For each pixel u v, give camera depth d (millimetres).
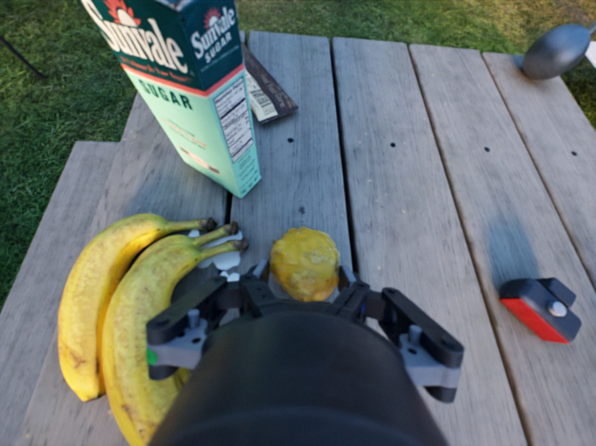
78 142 599
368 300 139
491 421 195
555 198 296
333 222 252
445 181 287
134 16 110
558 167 315
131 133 272
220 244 212
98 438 169
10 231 908
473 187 288
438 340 93
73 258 492
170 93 147
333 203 261
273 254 190
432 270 242
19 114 1117
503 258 255
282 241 180
